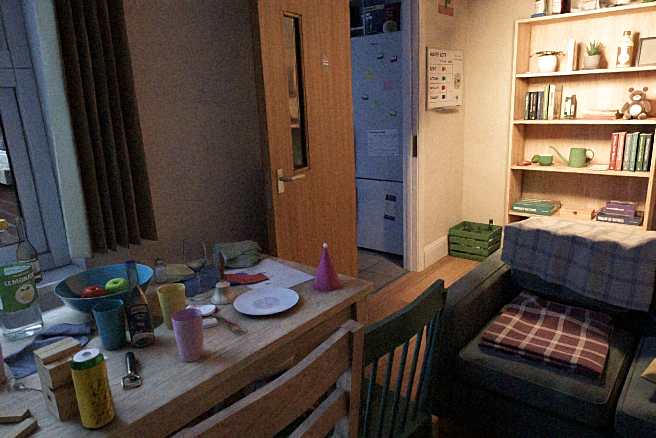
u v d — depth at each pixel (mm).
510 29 3552
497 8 3578
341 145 2556
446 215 3905
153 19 1749
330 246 2533
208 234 2066
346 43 2513
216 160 2049
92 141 1588
